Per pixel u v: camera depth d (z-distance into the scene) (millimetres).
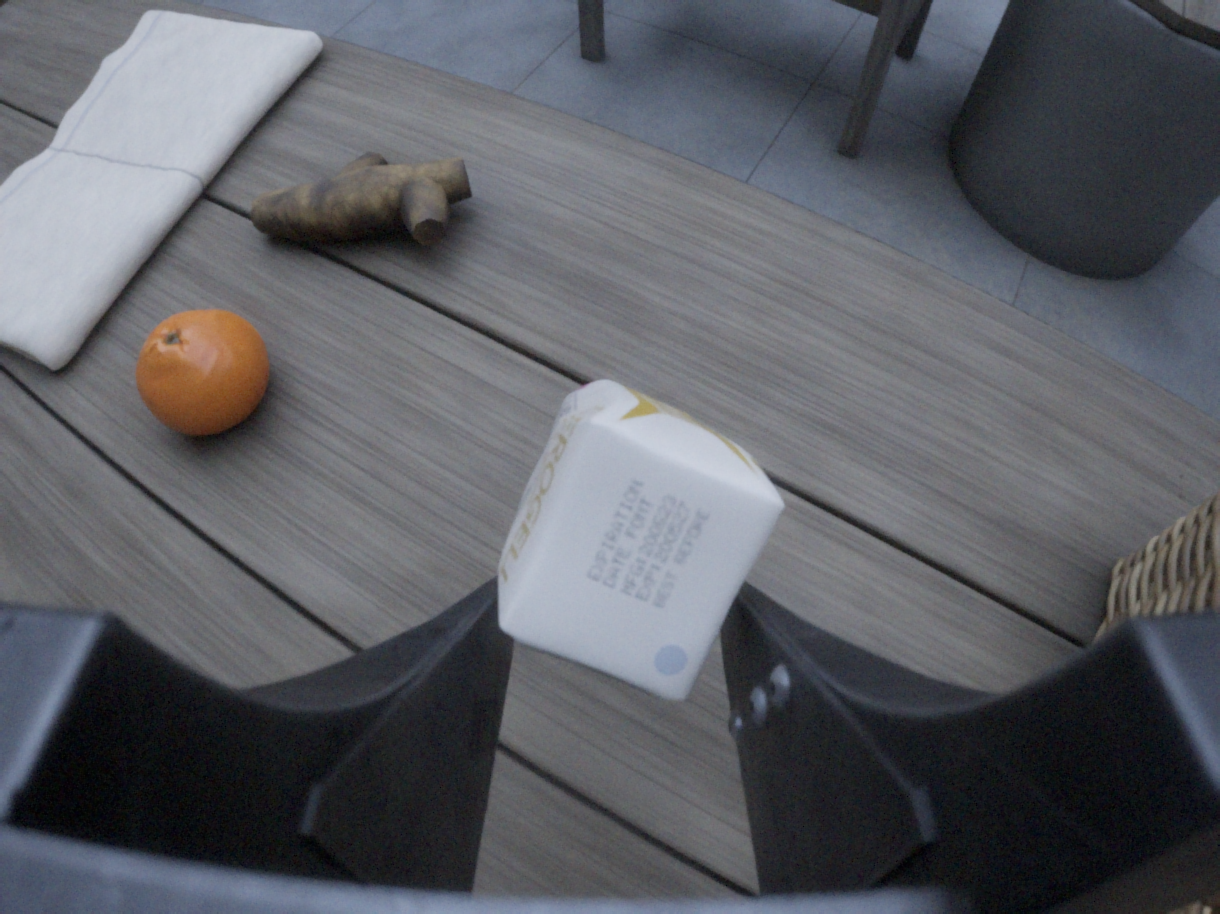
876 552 283
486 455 305
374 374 323
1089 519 285
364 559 288
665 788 251
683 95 1541
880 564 281
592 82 1567
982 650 265
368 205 328
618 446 105
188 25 420
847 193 1412
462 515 295
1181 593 207
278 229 342
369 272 349
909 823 54
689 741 257
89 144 391
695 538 108
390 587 284
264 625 279
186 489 303
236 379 287
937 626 270
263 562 289
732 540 108
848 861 67
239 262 353
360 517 296
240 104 379
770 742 101
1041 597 273
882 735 62
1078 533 282
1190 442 297
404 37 1672
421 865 81
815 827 79
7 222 357
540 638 110
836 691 75
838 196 1409
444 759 92
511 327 331
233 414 294
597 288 338
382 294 341
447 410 314
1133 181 1076
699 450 110
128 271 344
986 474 295
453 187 336
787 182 1426
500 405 314
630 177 366
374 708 69
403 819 75
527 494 141
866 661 84
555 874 240
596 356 323
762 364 319
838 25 1647
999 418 305
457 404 315
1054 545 281
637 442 105
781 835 95
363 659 86
